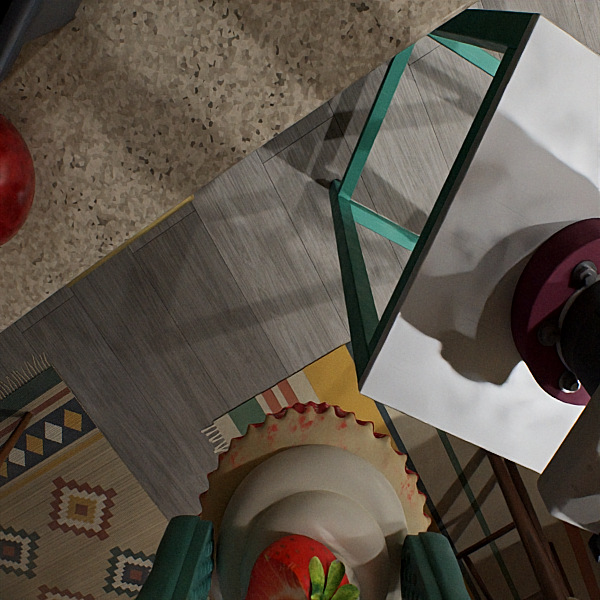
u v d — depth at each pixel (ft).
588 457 1.429
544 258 1.788
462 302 1.914
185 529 0.424
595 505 1.481
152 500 5.252
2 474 5.095
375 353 2.005
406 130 4.039
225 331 4.606
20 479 5.120
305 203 4.222
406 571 0.440
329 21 1.100
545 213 1.802
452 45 3.410
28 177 1.071
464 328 1.952
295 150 4.070
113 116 1.154
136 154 1.186
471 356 1.996
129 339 4.609
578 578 5.855
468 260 1.856
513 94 1.658
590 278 1.682
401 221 4.297
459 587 0.387
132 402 4.841
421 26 1.107
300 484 0.449
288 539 0.399
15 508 5.255
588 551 5.703
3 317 1.320
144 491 5.201
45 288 1.295
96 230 1.247
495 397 2.065
